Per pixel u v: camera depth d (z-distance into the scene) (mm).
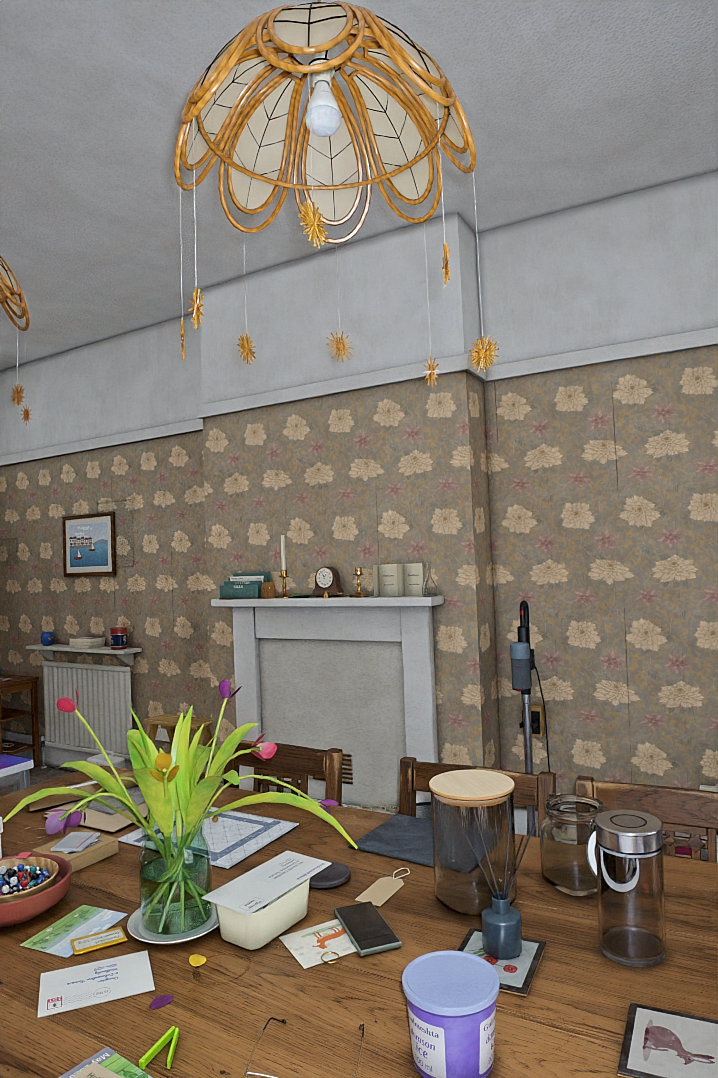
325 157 1225
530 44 2020
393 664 3154
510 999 927
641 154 2621
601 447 2962
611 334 2948
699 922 1094
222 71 859
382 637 3153
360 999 942
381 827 1560
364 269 3274
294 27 850
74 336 4449
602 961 1004
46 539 4808
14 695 4973
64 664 4584
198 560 4095
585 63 2107
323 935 1113
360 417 3272
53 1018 912
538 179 2790
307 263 3438
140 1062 811
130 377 4412
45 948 1090
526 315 3135
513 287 3166
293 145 1200
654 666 2842
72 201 2803
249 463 3598
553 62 2100
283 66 818
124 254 3317
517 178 2779
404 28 1943
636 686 2876
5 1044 858
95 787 1838
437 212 3042
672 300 2826
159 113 2276
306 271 3441
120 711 4319
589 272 2996
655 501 2851
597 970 982
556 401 3061
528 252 3133
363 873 1341
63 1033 880
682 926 1086
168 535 4219
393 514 3178
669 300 2832
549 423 3076
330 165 1233
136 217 2967
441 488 3061
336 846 1477
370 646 3215
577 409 3015
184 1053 840
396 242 3191
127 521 4401
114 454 4472
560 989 942
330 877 1307
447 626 3038
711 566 2742
